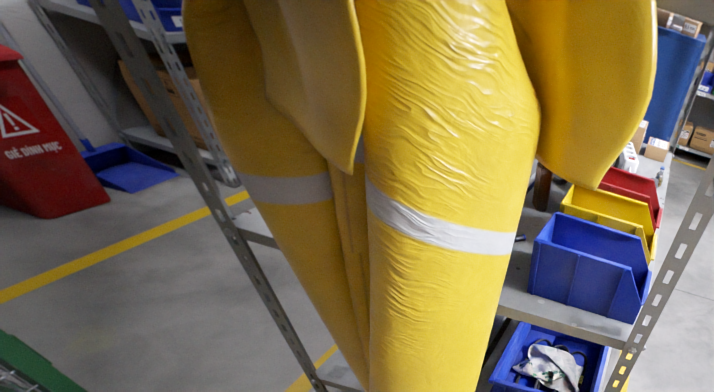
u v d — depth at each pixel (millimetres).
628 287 707
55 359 1058
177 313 1252
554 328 743
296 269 589
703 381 1615
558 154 478
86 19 1369
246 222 718
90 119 1616
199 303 1299
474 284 551
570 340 1404
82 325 1146
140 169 1721
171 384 1085
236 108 425
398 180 406
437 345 599
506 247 548
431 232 455
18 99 1226
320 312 669
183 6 357
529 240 909
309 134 408
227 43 392
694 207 514
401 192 415
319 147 408
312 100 370
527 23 408
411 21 319
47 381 777
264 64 388
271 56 380
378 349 590
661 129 1692
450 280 519
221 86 411
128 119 1733
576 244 817
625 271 679
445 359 634
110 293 1245
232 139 443
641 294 793
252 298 1367
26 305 1148
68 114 1499
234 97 419
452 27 329
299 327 1327
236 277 1418
